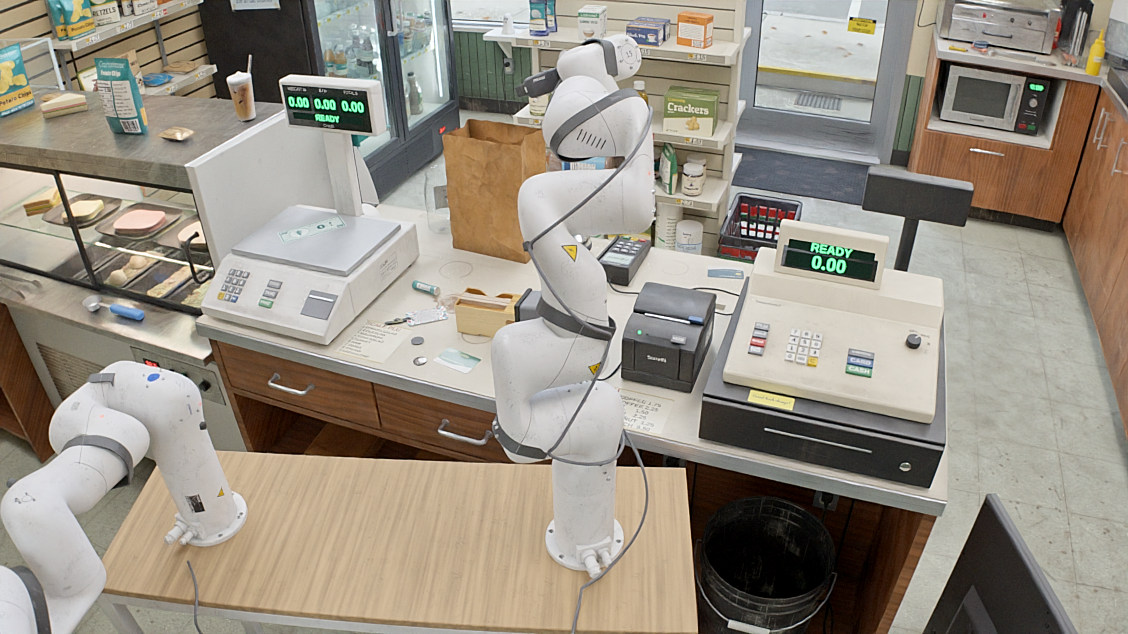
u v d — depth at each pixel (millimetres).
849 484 1305
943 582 2179
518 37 3103
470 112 5500
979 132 3787
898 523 1579
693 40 2940
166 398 1099
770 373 1337
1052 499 2416
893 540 1592
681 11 3034
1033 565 1485
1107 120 3152
